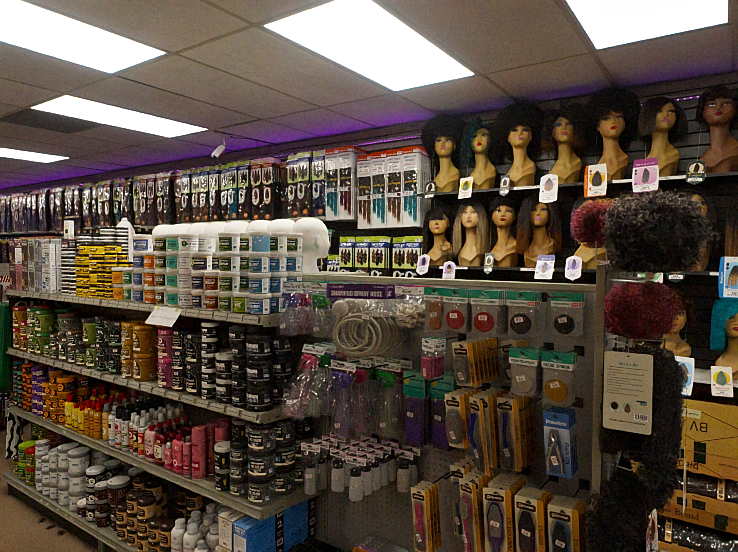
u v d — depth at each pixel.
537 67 2.924
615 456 1.695
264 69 2.969
